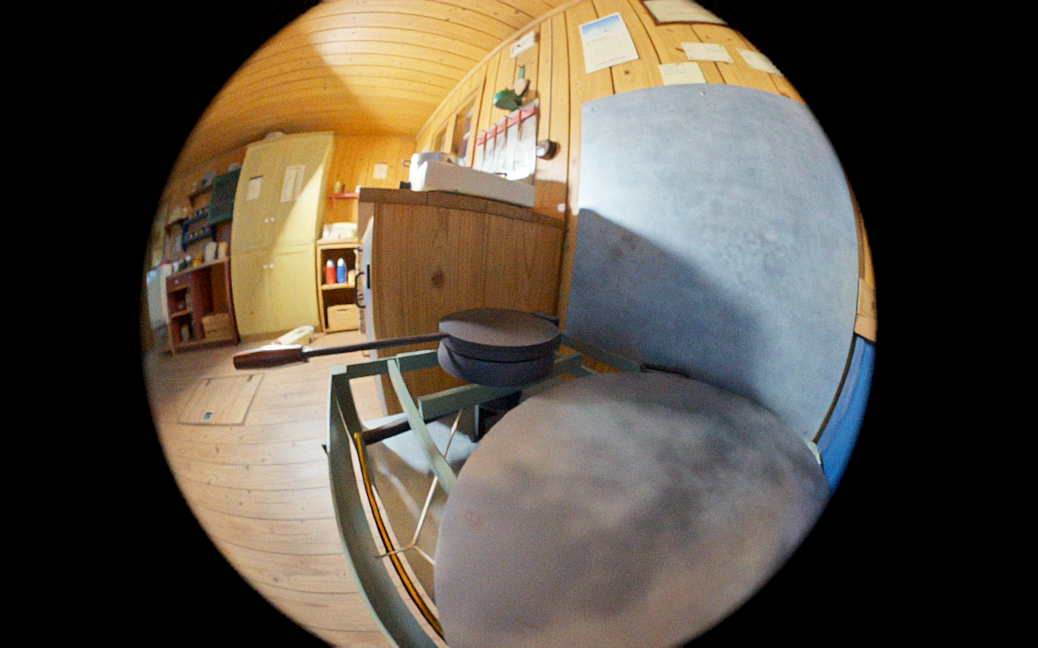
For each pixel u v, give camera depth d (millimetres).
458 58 808
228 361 855
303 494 411
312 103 794
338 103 977
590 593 52
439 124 1425
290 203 1218
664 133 322
